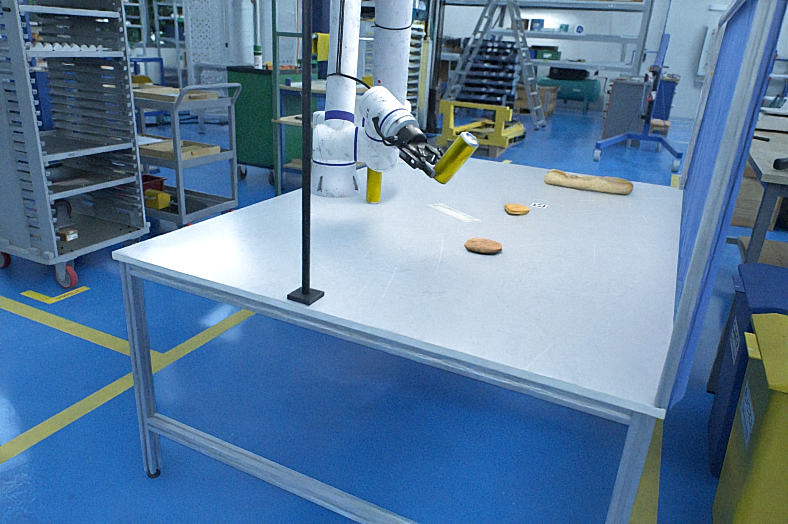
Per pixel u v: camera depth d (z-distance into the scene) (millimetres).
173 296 2873
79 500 1619
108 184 2948
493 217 1955
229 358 2363
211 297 1364
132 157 3080
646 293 1410
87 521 1553
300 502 1660
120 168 3135
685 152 8166
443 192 2239
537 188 2396
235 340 2502
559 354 1103
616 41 10367
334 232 1708
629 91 8218
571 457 1912
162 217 3490
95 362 2278
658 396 949
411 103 7154
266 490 1696
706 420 2151
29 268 3090
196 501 1641
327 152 1649
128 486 1679
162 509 1607
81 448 1816
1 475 1690
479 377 1102
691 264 866
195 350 2406
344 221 1815
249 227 1706
